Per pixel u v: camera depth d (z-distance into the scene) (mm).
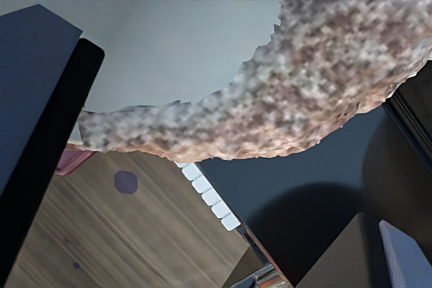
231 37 97
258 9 96
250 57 99
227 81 100
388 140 122
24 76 50
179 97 100
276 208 128
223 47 98
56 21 61
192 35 96
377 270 64
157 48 96
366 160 124
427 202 125
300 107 103
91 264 247
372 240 68
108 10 93
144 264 245
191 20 95
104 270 247
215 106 101
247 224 130
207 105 101
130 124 100
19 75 50
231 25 96
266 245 130
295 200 127
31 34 56
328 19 98
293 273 131
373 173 124
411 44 102
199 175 171
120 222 242
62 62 56
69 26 62
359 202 126
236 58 98
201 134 103
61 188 240
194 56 97
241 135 104
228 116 102
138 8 94
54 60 55
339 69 101
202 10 95
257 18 96
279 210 128
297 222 128
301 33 98
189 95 100
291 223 129
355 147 123
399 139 122
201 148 104
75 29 62
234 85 100
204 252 241
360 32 99
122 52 96
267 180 127
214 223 238
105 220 242
